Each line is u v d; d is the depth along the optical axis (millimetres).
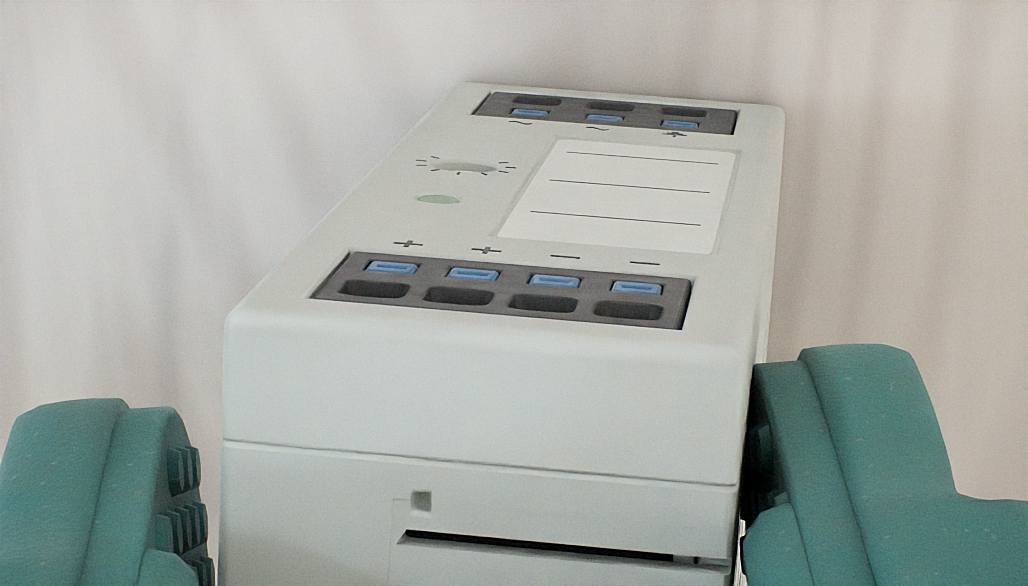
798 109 236
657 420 150
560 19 236
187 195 246
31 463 160
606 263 168
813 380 164
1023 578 140
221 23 240
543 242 173
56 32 243
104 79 244
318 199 244
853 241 239
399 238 172
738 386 149
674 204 189
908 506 147
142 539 151
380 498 153
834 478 152
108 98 244
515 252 170
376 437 152
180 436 171
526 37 237
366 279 161
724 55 235
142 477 158
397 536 154
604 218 183
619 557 154
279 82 241
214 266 248
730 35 235
